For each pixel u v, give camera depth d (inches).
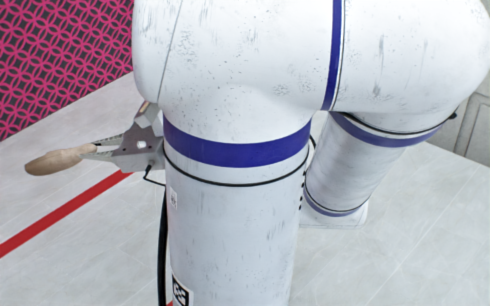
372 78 19.49
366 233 58.73
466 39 19.07
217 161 21.78
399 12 18.90
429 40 18.90
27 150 67.36
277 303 27.40
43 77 69.41
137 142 45.96
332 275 54.55
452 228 59.39
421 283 53.85
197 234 24.22
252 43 19.06
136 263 55.10
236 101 20.26
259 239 24.12
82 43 71.84
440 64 19.13
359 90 19.87
